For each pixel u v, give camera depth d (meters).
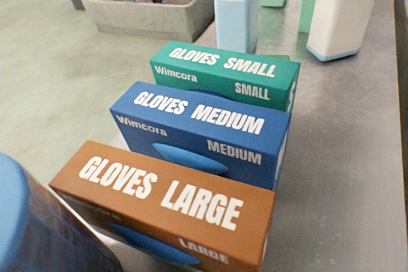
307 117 0.452
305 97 0.487
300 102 0.479
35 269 0.160
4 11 1.775
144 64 1.098
